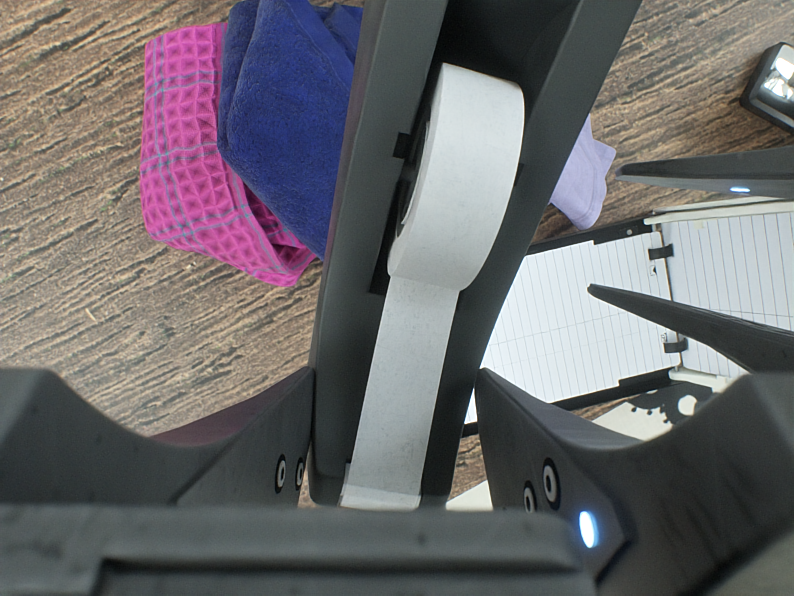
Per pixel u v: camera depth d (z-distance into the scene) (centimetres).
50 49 31.7
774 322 29.0
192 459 7.2
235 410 10.5
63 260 33.5
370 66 12.2
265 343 34.9
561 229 34.9
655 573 5.8
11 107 32.0
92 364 34.5
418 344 14.4
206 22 31.9
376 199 14.0
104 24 31.7
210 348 34.7
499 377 13.8
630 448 6.3
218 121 27.0
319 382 15.3
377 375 14.2
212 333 34.6
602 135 34.1
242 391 35.3
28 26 31.5
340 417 15.1
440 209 11.9
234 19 28.5
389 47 11.9
